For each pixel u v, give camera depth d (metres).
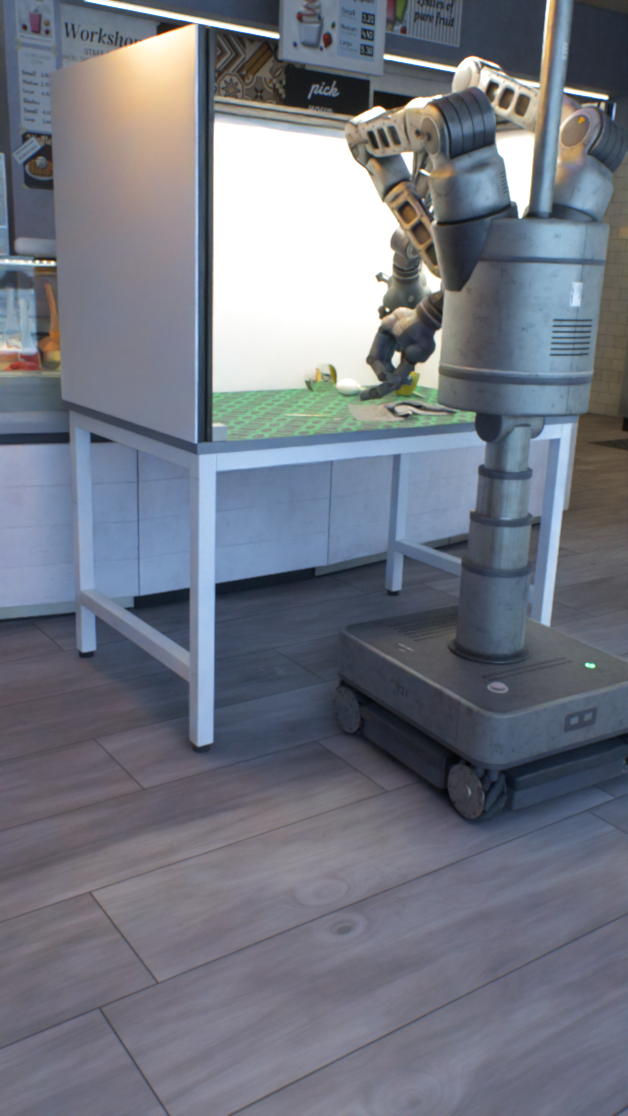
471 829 2.219
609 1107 1.500
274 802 2.297
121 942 1.811
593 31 7.930
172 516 3.432
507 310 2.114
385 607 3.650
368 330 3.464
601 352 8.897
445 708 2.245
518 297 2.101
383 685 2.446
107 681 2.918
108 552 3.352
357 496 3.900
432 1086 1.522
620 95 8.402
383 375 2.557
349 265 3.350
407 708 2.371
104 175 2.461
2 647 3.141
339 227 3.289
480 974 1.766
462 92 2.050
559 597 3.842
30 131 5.809
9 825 2.167
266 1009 1.663
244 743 2.573
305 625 3.435
